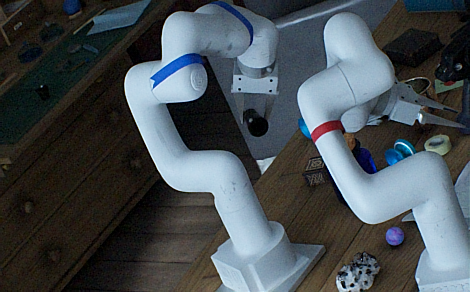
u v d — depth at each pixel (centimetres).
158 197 460.2
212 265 258.8
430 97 266.3
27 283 398.7
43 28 433.2
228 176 231.5
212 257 243.5
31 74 397.9
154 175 449.5
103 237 426.6
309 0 417.2
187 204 446.9
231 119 491.9
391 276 230.6
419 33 304.5
